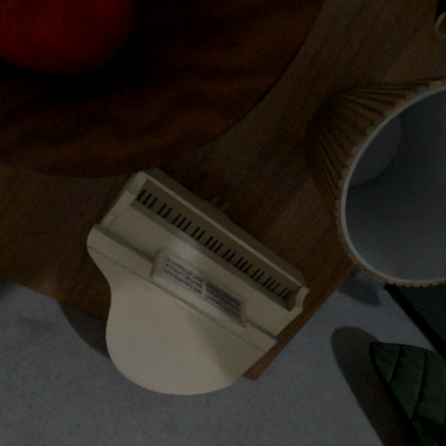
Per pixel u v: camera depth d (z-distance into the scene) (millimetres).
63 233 285
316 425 375
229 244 227
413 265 203
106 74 217
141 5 218
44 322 290
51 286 304
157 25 219
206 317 228
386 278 191
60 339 286
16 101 201
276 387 389
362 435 405
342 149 173
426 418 410
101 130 204
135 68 217
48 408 238
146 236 208
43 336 280
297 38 176
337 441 373
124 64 219
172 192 210
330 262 317
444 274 194
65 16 153
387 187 267
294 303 240
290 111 260
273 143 269
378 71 254
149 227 206
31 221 279
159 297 219
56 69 176
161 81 210
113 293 215
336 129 194
